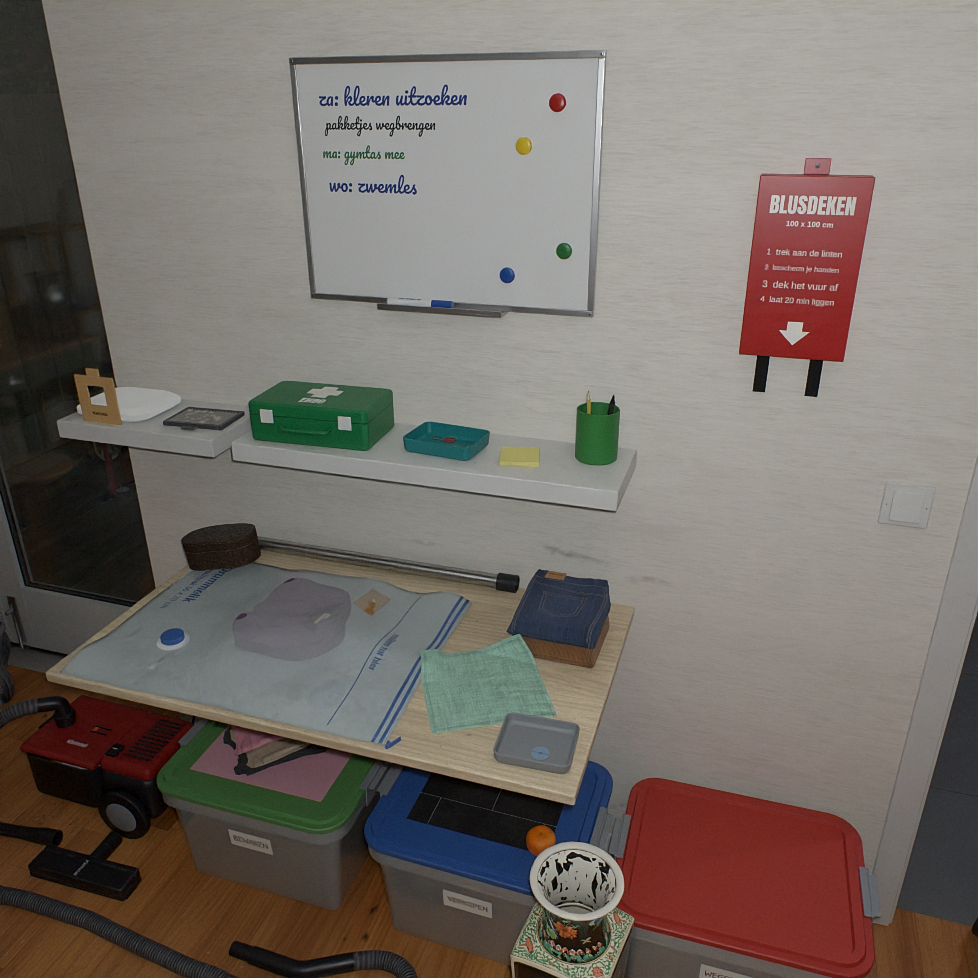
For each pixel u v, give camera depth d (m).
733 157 1.429
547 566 1.864
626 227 1.528
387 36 1.527
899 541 1.598
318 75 1.585
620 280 1.569
